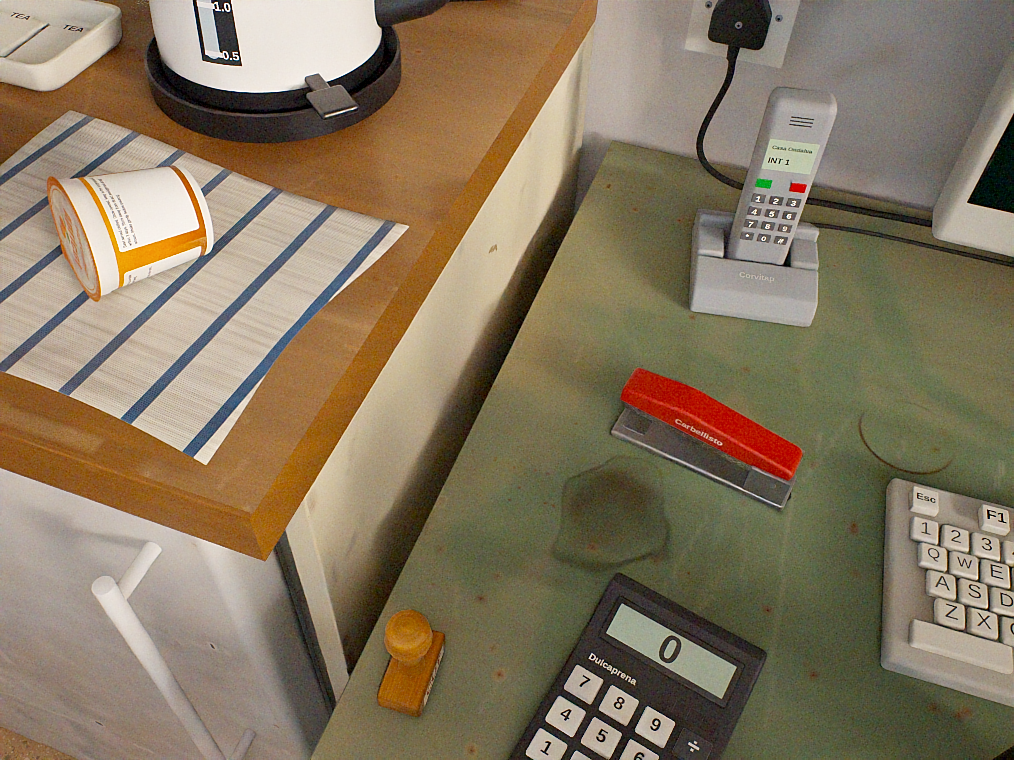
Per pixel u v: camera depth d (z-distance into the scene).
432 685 0.517
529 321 0.719
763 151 0.654
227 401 0.446
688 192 0.840
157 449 0.427
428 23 0.714
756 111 0.843
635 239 0.792
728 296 0.714
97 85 0.637
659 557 0.579
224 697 0.689
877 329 0.726
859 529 0.598
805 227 0.737
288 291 0.501
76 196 0.447
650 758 0.479
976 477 0.630
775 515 0.603
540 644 0.536
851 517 0.604
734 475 0.614
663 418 0.605
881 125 0.812
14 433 0.430
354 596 0.590
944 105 0.780
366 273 0.515
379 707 0.508
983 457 0.642
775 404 0.669
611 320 0.723
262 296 0.497
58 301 0.489
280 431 0.436
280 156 0.587
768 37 0.755
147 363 0.461
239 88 0.577
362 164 0.585
